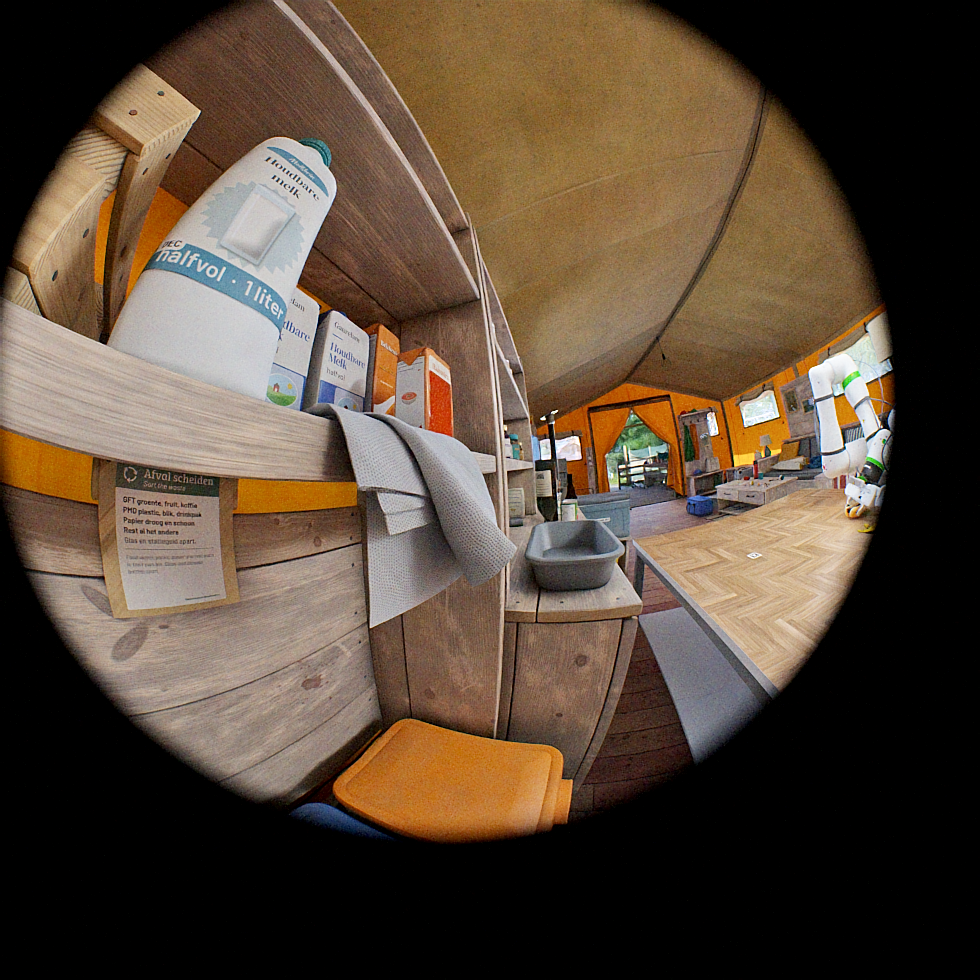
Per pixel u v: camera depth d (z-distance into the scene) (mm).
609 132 500
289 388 245
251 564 233
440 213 518
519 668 287
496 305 863
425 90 365
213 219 64
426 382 279
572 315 1684
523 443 1373
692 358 2902
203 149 120
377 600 87
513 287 1289
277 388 230
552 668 265
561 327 1794
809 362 1076
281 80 86
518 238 986
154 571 113
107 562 68
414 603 105
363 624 373
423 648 328
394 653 343
